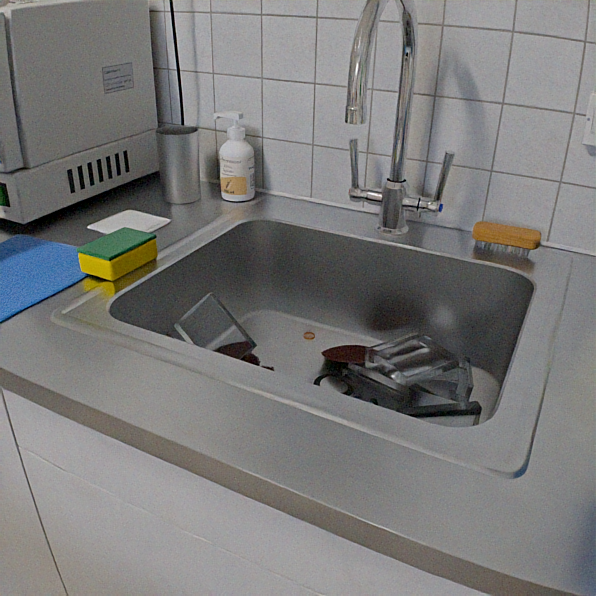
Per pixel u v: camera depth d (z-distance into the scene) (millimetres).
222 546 613
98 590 821
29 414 689
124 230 821
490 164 884
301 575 571
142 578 733
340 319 978
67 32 874
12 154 845
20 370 592
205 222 955
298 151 1025
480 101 853
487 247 872
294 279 993
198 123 1098
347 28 898
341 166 999
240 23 976
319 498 454
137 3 988
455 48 838
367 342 958
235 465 483
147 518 661
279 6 933
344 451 500
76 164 958
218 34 1003
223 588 650
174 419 532
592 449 503
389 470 481
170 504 626
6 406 715
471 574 410
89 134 967
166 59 1072
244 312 1018
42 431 691
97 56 941
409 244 884
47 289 739
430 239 902
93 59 935
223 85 1040
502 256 851
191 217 973
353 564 527
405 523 434
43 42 839
